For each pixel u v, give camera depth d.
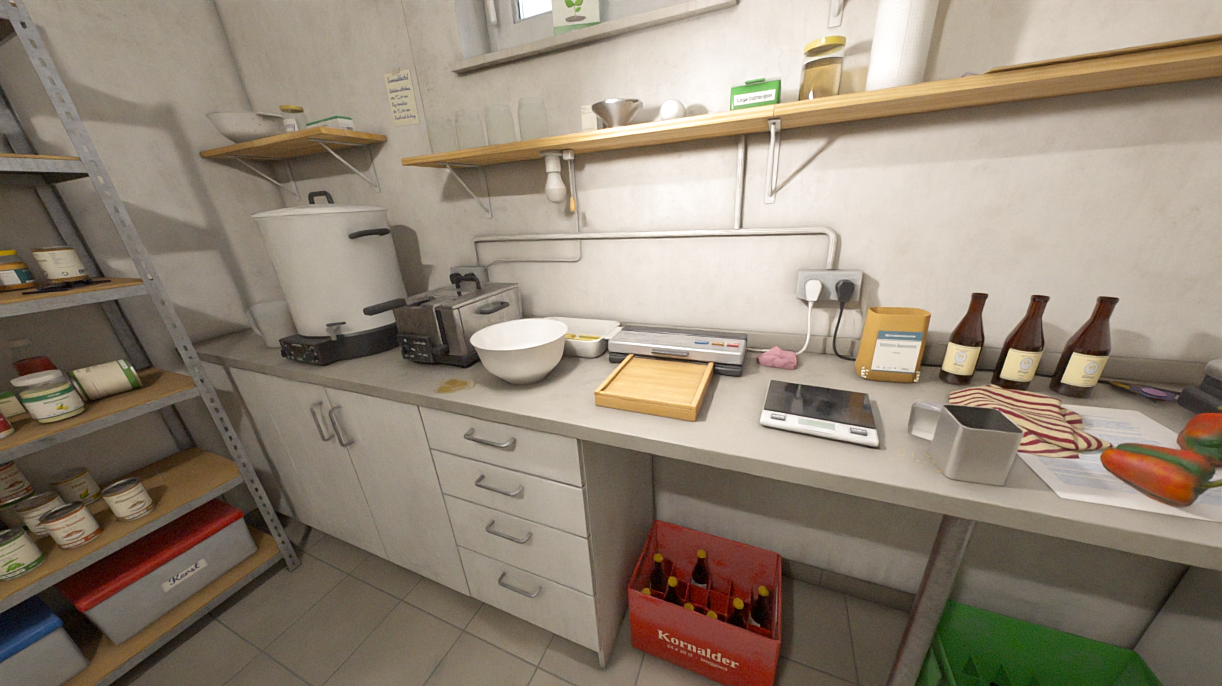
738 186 1.004
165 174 1.437
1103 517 0.512
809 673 1.121
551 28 1.178
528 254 1.358
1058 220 0.809
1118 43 0.697
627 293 1.261
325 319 1.203
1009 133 0.791
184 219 1.493
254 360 1.303
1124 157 0.742
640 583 1.232
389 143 1.423
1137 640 1.035
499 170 1.284
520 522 1.031
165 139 1.428
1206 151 0.702
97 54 1.272
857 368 0.937
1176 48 0.547
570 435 0.825
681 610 1.060
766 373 0.979
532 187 1.259
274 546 1.526
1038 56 0.739
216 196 1.571
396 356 1.258
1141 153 0.732
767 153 0.969
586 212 1.216
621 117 0.940
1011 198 0.825
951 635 1.066
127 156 1.350
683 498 1.479
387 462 1.192
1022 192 0.815
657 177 1.094
